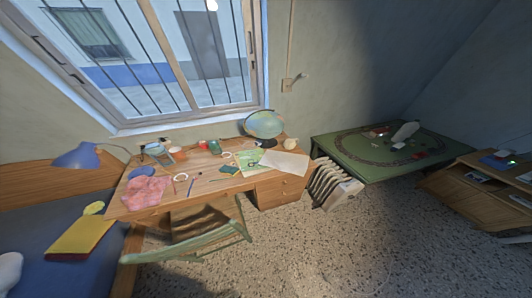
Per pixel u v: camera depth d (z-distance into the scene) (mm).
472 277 996
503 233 1204
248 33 853
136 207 737
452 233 1212
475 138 1351
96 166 661
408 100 1631
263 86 1089
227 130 1196
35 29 610
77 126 849
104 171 1063
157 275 1038
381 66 1168
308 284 985
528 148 1128
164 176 905
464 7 999
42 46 627
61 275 734
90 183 1107
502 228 1058
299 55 916
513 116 1141
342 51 979
